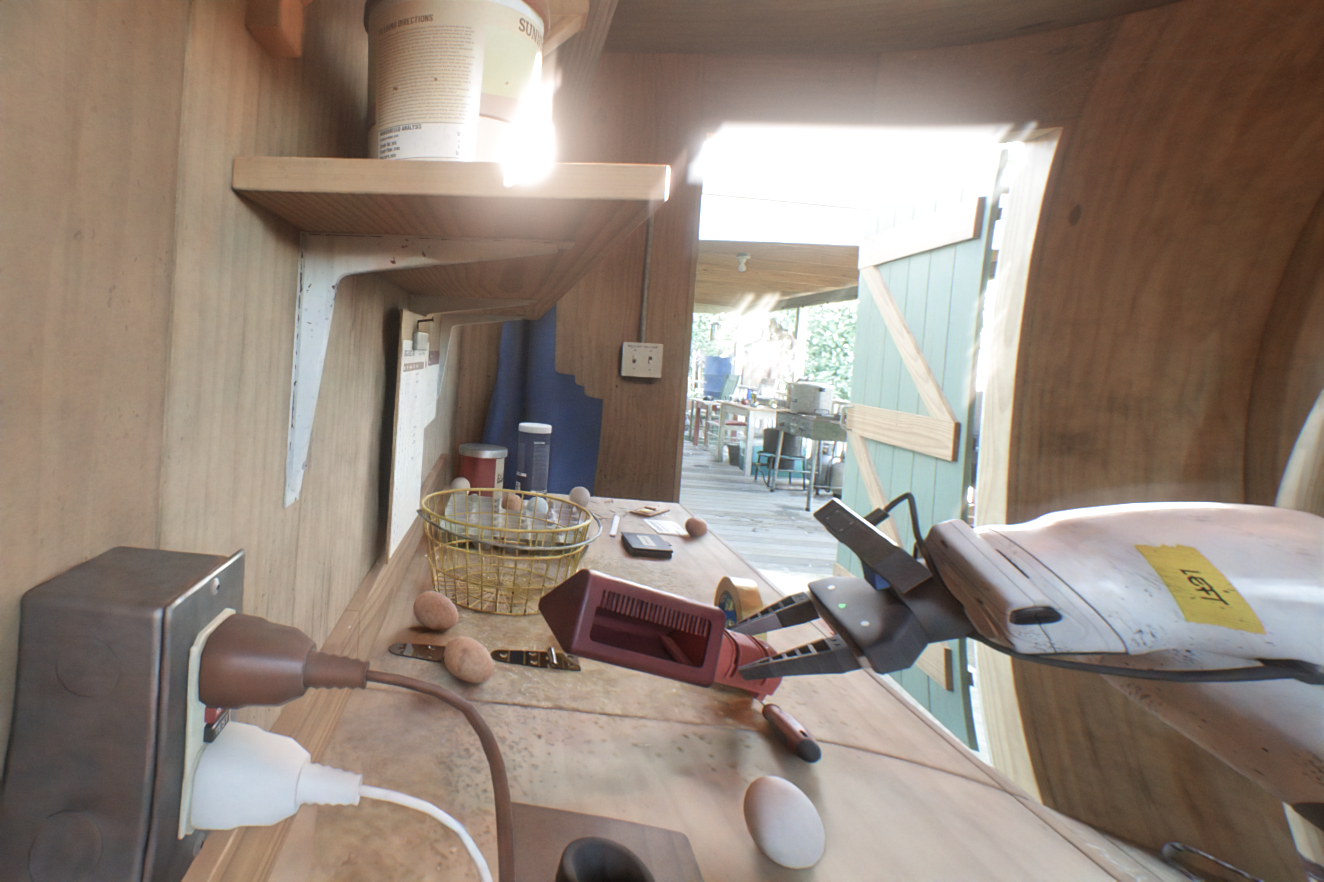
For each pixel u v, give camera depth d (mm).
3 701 203
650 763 568
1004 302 2023
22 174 194
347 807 496
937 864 515
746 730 630
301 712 482
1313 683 482
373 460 771
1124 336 1940
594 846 336
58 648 202
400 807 498
